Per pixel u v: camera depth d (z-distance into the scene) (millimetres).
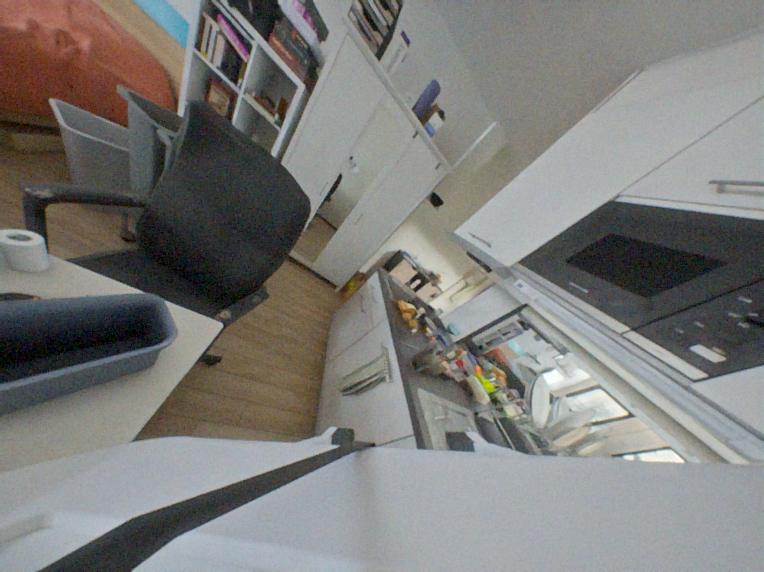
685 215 537
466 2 1240
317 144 1494
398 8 1099
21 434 253
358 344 1188
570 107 1230
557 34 1016
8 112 928
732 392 372
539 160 1074
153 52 1479
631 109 812
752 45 619
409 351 884
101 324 321
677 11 712
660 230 560
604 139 839
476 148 1915
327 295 2289
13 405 248
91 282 402
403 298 1384
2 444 241
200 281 764
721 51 677
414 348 945
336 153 1535
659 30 771
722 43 686
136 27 1403
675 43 765
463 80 1663
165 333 340
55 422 274
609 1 812
